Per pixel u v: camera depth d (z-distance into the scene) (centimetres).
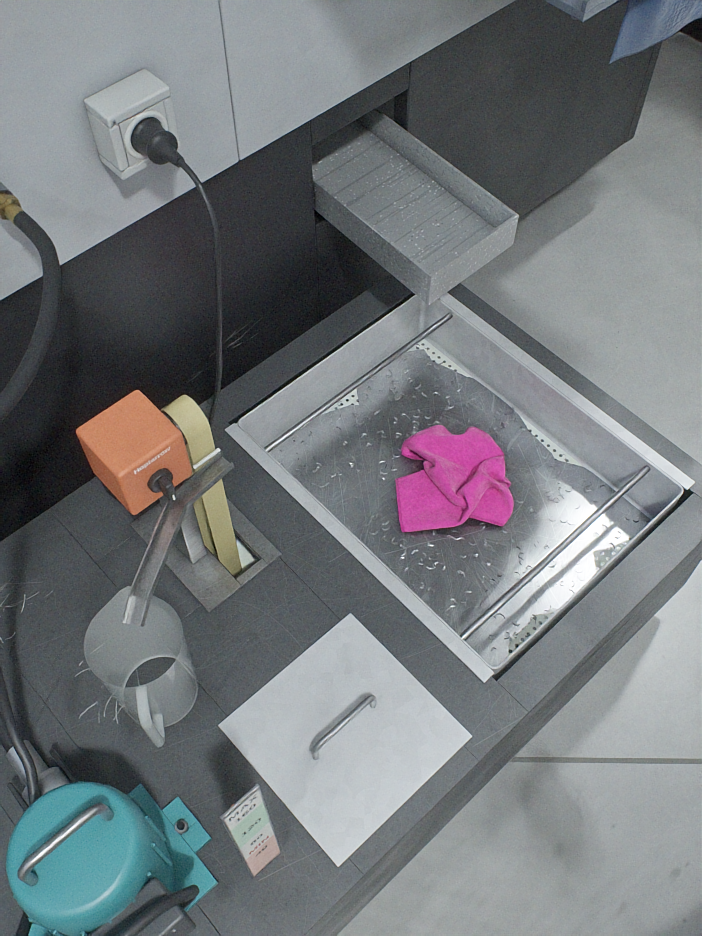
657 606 139.3
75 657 115.2
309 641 116.2
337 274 149.1
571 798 138.3
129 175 98.0
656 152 214.5
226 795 106.3
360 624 117.0
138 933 81.6
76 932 84.0
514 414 144.9
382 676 113.4
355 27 113.6
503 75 145.8
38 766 103.1
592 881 132.3
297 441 143.2
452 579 130.2
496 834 135.7
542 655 115.1
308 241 138.2
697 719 144.5
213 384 144.8
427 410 145.4
